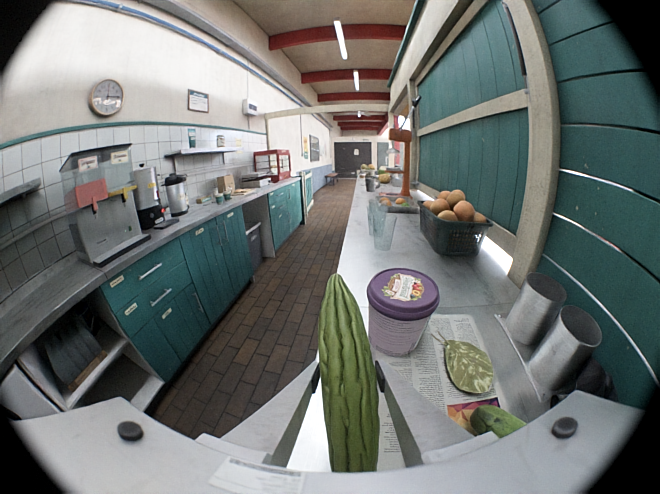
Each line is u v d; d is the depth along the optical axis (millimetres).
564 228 253
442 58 774
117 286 638
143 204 1032
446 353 257
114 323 640
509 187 500
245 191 2095
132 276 736
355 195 1576
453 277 485
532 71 207
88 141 622
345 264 588
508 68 330
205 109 1741
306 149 5938
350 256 632
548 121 226
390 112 2794
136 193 988
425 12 696
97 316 752
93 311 732
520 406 141
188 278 1165
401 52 1481
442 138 1059
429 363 266
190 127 1601
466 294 413
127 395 626
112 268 606
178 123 1425
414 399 66
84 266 591
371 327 304
